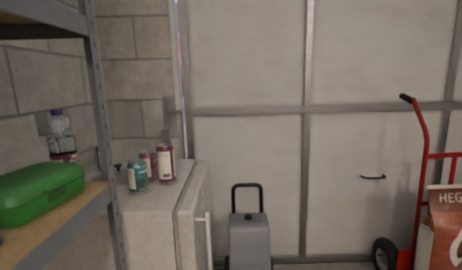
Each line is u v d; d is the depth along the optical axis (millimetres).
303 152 1674
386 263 1652
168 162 1002
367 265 1818
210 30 1530
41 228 519
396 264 1546
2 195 501
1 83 869
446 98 1611
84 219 606
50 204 586
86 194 673
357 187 1748
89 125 1393
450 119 1657
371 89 1612
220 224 1796
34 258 454
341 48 1559
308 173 1724
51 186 581
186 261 853
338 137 1674
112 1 1468
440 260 1311
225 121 1645
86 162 1355
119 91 1574
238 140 1672
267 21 1523
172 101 1586
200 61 1567
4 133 875
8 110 893
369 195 1761
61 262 850
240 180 1729
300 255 1833
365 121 1654
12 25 669
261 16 1517
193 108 1626
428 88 1614
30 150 985
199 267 931
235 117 1640
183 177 1094
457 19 1516
